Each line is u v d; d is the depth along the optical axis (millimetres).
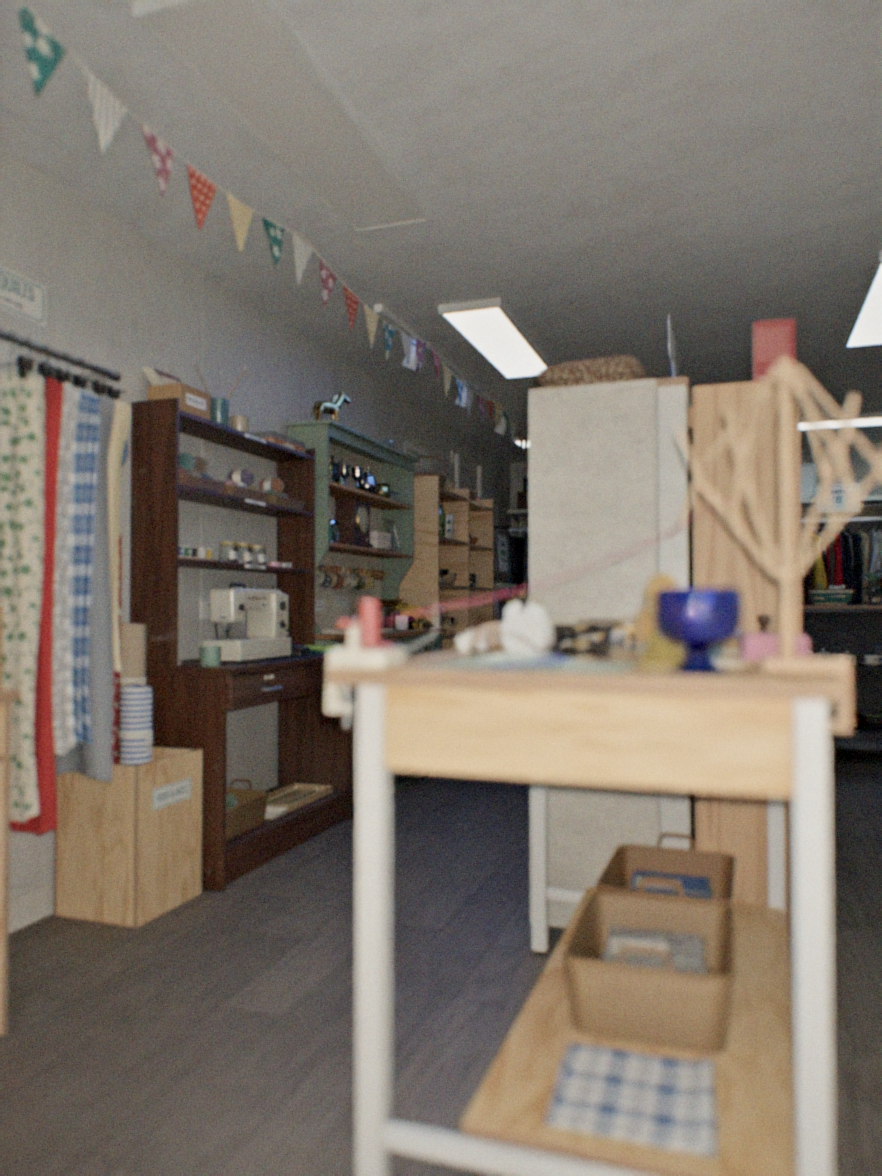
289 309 3986
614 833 2439
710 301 3882
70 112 2394
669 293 3782
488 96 2319
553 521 2517
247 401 3851
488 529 6344
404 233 3172
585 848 2465
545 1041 1527
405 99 2333
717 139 2533
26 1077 1782
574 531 2496
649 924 1860
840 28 2046
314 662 3517
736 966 1844
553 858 2496
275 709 4063
